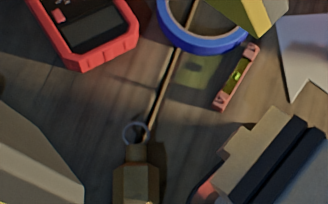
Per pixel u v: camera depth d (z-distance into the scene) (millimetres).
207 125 526
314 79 567
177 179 504
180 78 532
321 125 556
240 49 557
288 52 568
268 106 547
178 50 1079
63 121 493
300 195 366
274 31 573
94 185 485
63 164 83
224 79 544
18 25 508
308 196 365
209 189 493
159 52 535
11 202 70
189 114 524
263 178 371
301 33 578
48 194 74
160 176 501
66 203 78
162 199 496
